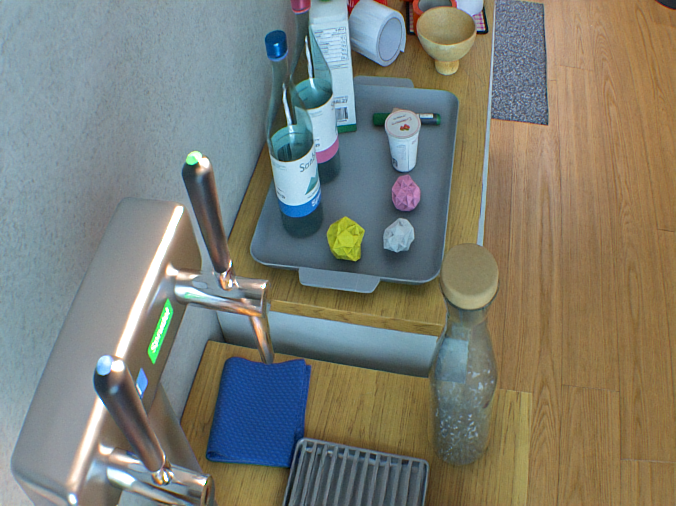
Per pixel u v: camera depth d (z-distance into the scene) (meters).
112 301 0.491
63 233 0.639
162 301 0.517
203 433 0.947
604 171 2.514
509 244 2.333
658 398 1.907
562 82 2.870
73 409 0.434
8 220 0.541
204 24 0.931
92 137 0.678
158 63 0.810
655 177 2.475
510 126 2.710
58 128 0.611
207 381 1.000
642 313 2.102
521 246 2.323
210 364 1.018
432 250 1.040
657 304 2.116
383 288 1.011
